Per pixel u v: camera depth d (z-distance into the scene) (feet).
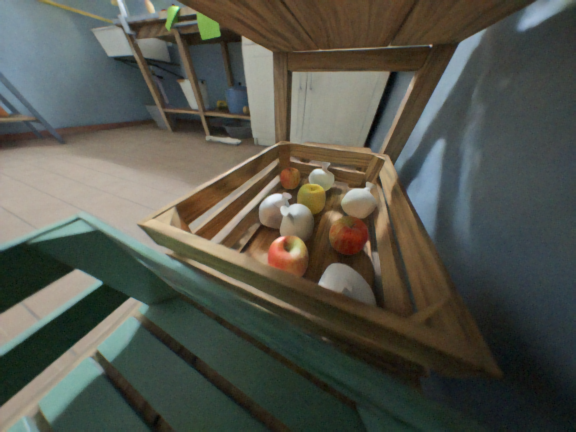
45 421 0.444
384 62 1.015
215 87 5.777
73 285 1.169
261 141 4.475
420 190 1.025
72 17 4.436
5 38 3.699
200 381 0.502
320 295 0.361
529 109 0.516
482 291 0.507
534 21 0.580
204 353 0.557
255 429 0.434
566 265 0.354
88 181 2.467
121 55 4.679
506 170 0.535
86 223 0.405
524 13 0.629
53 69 4.369
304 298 0.384
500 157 0.567
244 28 0.775
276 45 1.023
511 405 0.379
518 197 0.480
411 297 0.832
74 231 0.381
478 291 0.519
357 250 0.841
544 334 0.358
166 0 4.686
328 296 0.360
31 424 0.435
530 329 0.382
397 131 1.214
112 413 0.448
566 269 0.353
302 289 0.371
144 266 0.525
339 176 1.533
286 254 0.683
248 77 3.432
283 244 0.730
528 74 0.550
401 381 0.529
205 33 3.068
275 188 1.534
